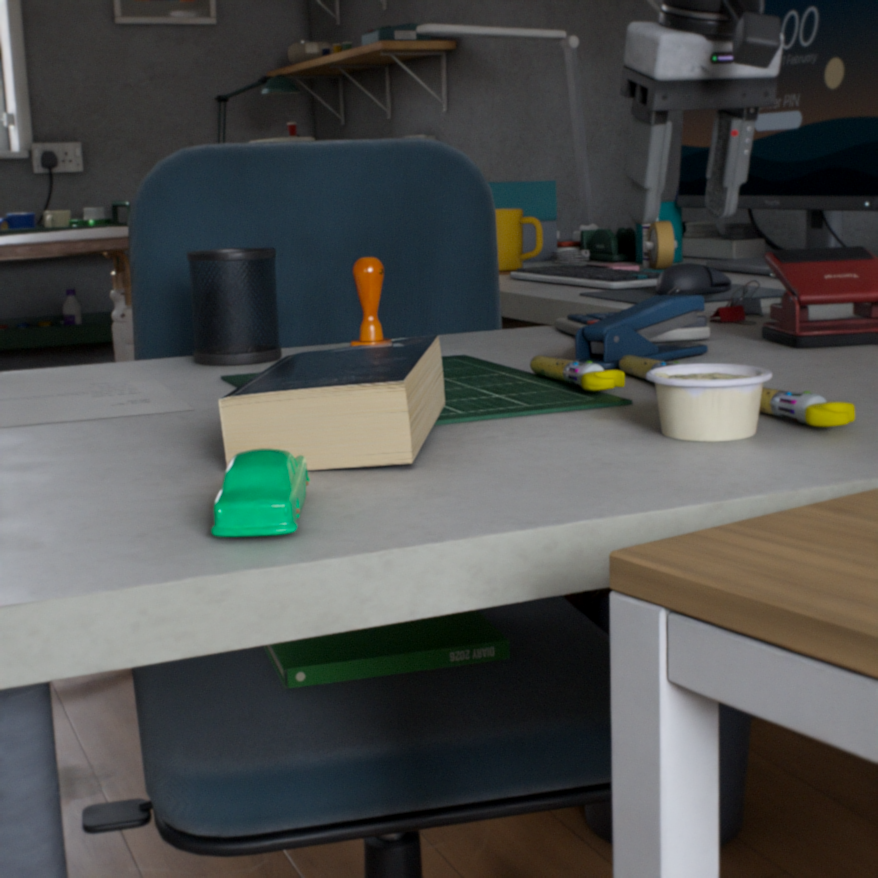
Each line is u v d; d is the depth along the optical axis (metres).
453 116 3.629
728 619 0.498
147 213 1.435
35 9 4.259
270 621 0.607
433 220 1.509
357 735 1.135
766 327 1.304
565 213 3.134
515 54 3.275
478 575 0.644
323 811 1.089
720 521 0.693
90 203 4.412
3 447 0.903
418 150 1.494
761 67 0.873
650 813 0.548
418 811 1.128
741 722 1.857
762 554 0.535
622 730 0.555
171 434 0.928
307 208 1.474
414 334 1.526
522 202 2.468
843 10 1.891
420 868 1.360
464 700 1.201
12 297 4.363
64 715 2.429
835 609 0.467
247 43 4.528
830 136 1.925
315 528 0.667
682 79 0.931
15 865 0.641
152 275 1.446
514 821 1.975
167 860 1.898
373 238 1.497
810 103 1.964
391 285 1.510
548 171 3.187
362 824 1.112
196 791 1.076
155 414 1.010
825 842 1.882
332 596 0.617
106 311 4.484
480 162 3.510
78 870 1.879
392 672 1.269
